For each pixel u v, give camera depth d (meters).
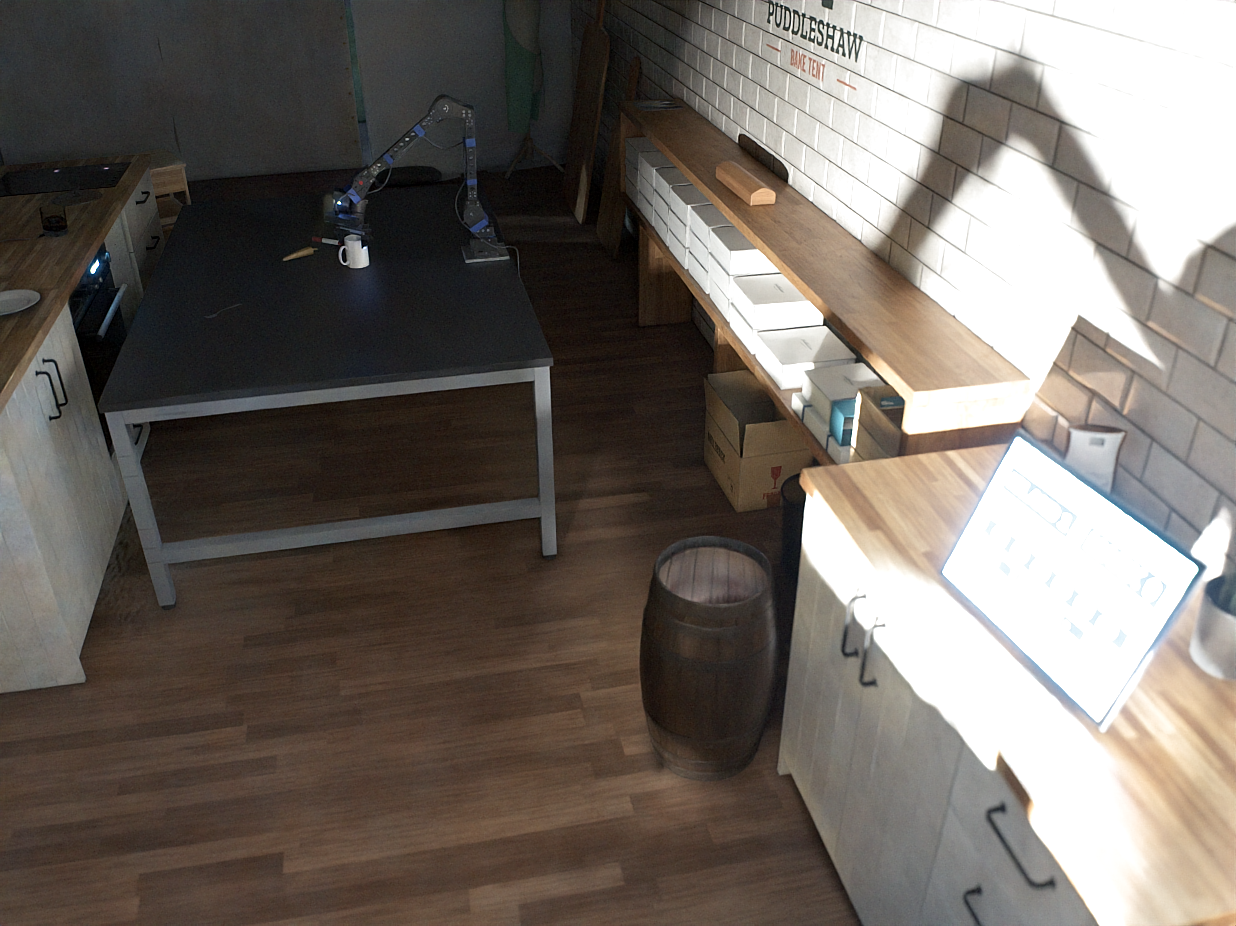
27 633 2.916
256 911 2.391
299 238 4.127
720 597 2.791
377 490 3.939
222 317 3.459
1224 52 1.742
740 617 2.455
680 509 3.823
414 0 7.188
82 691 3.011
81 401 3.322
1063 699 1.677
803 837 2.573
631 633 3.237
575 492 3.923
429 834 2.585
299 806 2.658
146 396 2.976
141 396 2.977
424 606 3.352
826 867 2.496
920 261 2.907
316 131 7.511
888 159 3.007
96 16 6.816
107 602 3.365
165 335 3.339
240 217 4.365
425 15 7.251
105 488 3.478
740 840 2.567
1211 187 1.819
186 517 3.787
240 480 4.003
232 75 7.199
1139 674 1.563
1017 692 1.693
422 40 7.306
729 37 4.214
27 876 2.460
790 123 3.698
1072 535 1.702
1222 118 1.767
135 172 4.355
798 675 2.508
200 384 3.039
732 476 3.797
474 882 2.465
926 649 1.796
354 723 2.910
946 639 1.807
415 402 4.541
